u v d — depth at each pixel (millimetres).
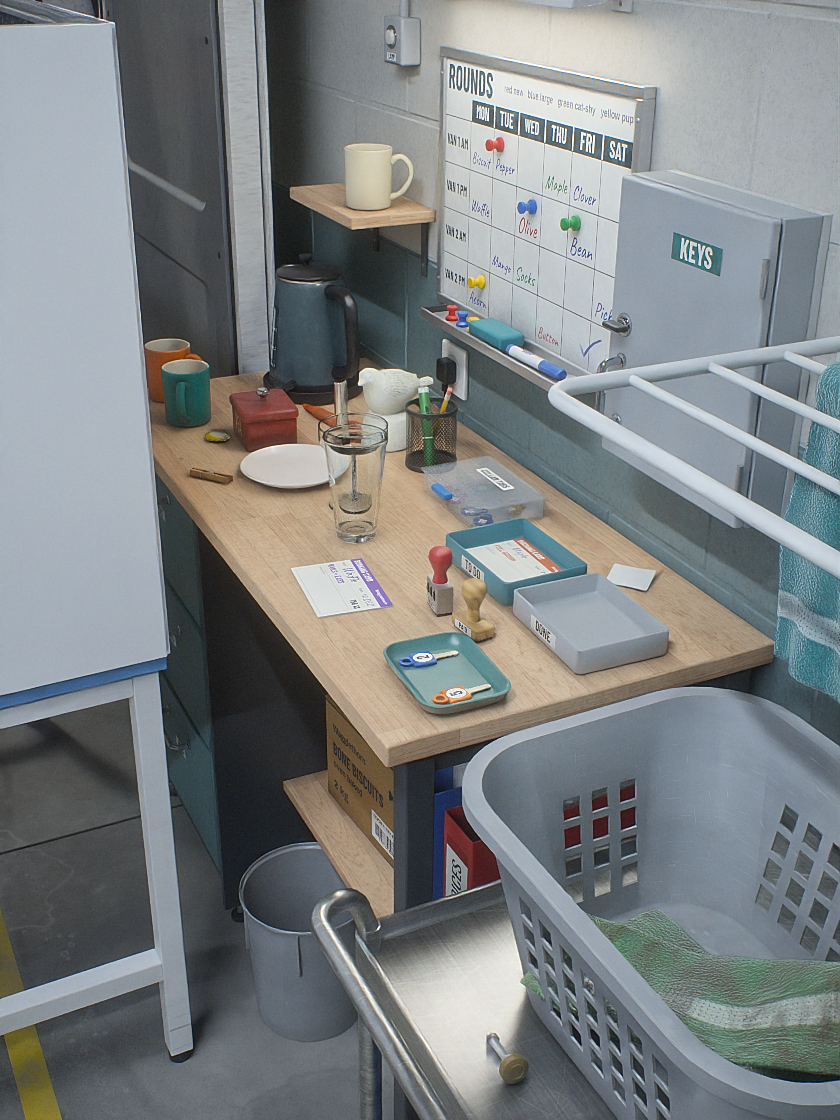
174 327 2909
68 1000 1965
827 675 1302
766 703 1346
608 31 1671
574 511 1924
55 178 1469
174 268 2820
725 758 1368
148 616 1747
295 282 2252
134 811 2706
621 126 1659
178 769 2537
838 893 1264
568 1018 1190
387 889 2081
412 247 2306
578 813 1764
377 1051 1413
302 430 2208
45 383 1557
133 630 1745
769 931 1349
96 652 1733
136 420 1628
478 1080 1207
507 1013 1280
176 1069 2111
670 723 1360
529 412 2040
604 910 1384
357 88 2389
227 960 2328
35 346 1534
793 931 1319
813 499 1271
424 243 2245
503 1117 1170
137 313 1580
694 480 997
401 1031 1264
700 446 1530
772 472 1491
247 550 1800
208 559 2088
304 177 2703
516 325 1996
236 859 2361
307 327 2275
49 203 1477
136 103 2834
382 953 1351
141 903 2459
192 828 2658
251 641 2186
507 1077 1195
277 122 2784
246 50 2306
